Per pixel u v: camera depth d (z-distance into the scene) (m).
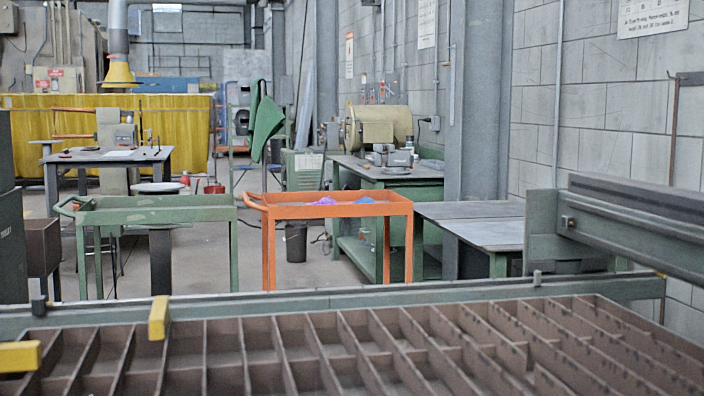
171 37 26.127
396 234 4.278
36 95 9.294
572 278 1.840
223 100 17.560
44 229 3.813
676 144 2.489
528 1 3.605
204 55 26.470
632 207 1.531
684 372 1.309
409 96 5.794
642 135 2.684
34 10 9.873
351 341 1.425
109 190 7.782
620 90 2.819
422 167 4.708
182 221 3.044
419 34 5.463
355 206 3.199
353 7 7.914
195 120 9.840
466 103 3.919
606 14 2.904
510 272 3.711
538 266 1.859
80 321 1.569
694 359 1.387
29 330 1.462
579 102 3.134
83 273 2.988
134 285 4.929
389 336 1.414
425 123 5.383
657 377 1.271
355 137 5.285
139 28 25.019
